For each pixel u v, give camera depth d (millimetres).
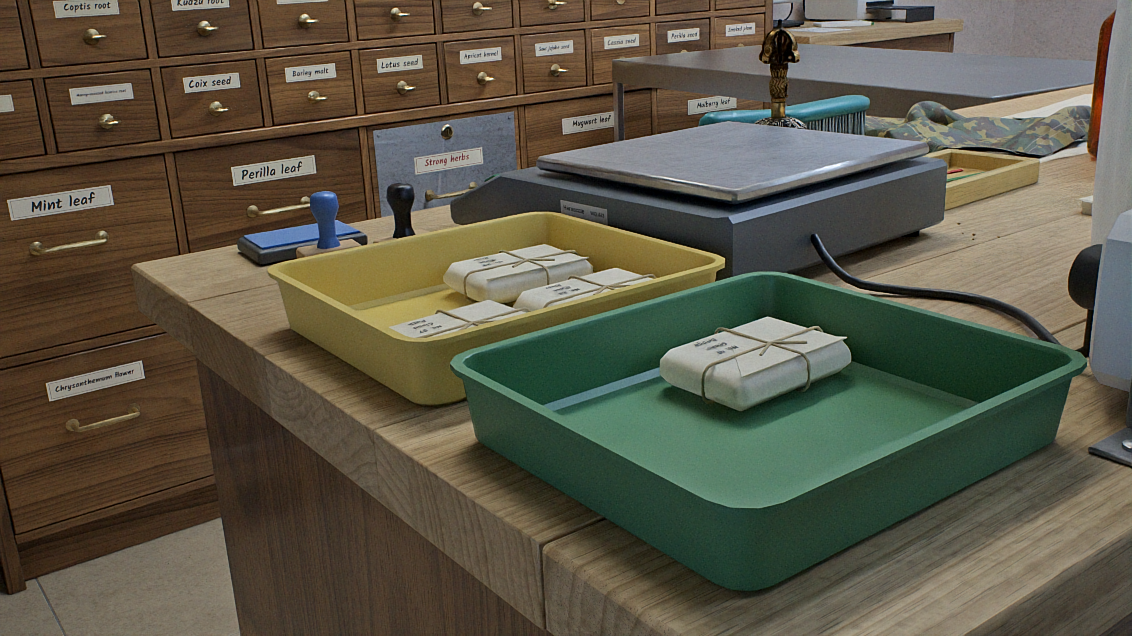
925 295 678
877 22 3132
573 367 537
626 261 709
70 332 1947
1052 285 693
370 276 706
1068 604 383
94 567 2074
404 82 2223
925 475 413
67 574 2054
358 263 699
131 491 2083
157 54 1925
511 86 2381
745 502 355
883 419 504
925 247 793
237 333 671
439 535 486
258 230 2112
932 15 3109
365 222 949
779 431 496
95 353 1982
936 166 799
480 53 2315
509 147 2414
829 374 546
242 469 825
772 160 758
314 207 778
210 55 1979
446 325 592
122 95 1905
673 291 615
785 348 534
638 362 562
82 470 2018
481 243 752
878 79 1829
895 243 807
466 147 2348
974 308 656
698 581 384
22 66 1802
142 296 835
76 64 1852
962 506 427
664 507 387
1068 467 454
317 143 2143
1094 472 449
